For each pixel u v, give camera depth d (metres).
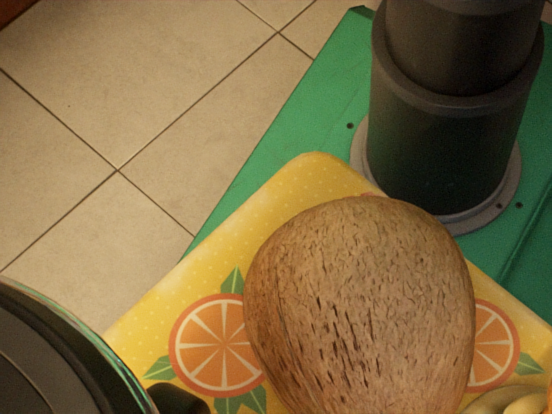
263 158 1.287
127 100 1.473
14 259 1.371
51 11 1.532
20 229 1.387
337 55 1.352
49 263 1.368
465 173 1.038
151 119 1.461
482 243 1.127
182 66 1.499
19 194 1.408
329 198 0.567
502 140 1.011
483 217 1.132
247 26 1.530
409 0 0.843
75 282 1.358
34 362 0.220
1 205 1.400
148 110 1.467
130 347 0.530
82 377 0.220
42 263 1.368
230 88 1.486
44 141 1.442
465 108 0.923
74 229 1.389
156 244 1.383
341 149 1.170
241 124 1.462
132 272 1.366
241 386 0.523
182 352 0.529
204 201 1.411
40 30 1.517
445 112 0.929
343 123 1.184
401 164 1.046
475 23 0.830
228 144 1.448
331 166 0.575
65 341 0.223
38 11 1.531
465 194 1.081
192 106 1.474
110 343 0.530
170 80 1.488
